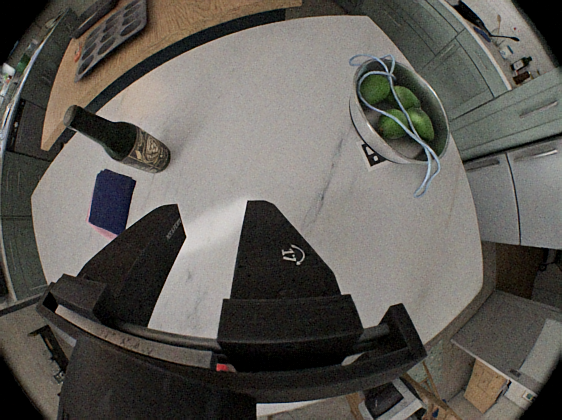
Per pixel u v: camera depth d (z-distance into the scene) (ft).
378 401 0.663
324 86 1.149
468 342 3.387
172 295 1.090
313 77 1.147
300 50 1.147
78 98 0.892
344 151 1.147
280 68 1.138
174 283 1.092
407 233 1.161
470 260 1.193
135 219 1.085
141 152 0.781
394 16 2.676
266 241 0.267
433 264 1.170
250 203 0.363
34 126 1.920
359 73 0.952
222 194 1.113
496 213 2.564
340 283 1.137
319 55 1.152
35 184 2.194
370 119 1.147
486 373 2.692
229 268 1.110
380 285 1.148
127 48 0.919
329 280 0.207
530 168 1.361
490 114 2.039
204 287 1.101
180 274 1.095
